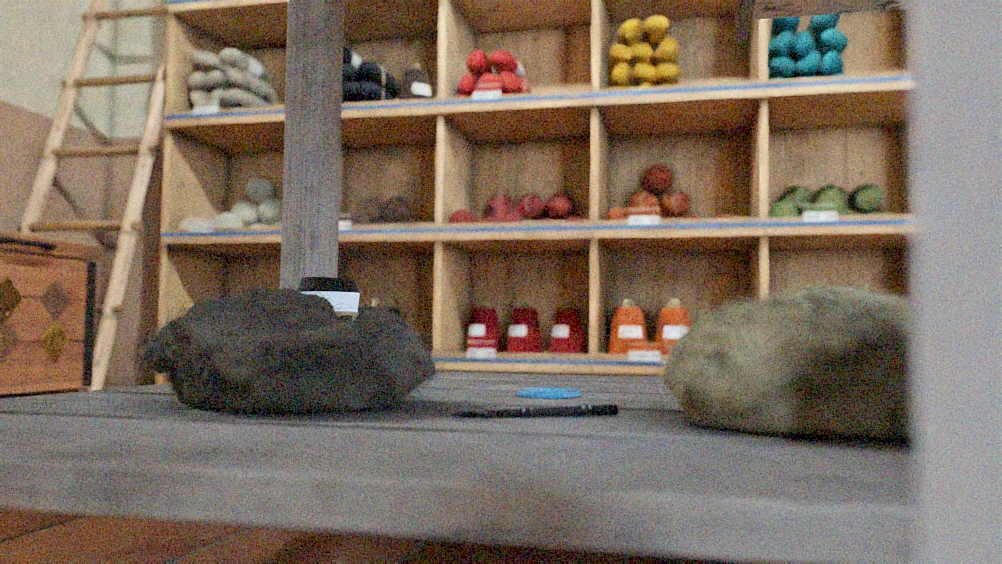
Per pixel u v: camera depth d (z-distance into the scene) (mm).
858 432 375
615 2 2451
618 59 2342
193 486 282
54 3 2763
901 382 377
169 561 752
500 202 2564
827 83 2107
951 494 125
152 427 399
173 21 2590
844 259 2425
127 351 2959
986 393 119
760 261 2151
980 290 121
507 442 361
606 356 2213
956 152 126
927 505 129
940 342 127
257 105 2674
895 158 2410
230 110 2513
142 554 771
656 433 400
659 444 360
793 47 2226
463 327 2583
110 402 529
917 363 132
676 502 246
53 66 2758
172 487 283
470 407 526
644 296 2547
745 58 2524
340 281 782
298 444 346
